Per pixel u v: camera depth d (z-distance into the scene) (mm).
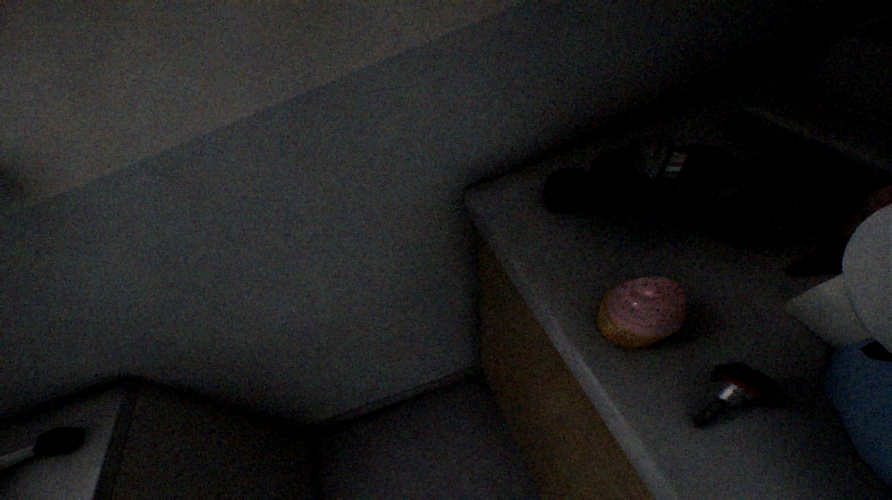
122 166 311
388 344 793
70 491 491
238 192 365
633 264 314
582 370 278
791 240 279
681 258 304
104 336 496
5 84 244
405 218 467
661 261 308
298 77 291
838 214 290
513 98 363
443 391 1199
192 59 261
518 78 346
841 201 241
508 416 900
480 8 286
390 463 1105
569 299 310
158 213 359
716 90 432
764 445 215
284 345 662
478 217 414
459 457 1061
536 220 377
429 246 532
